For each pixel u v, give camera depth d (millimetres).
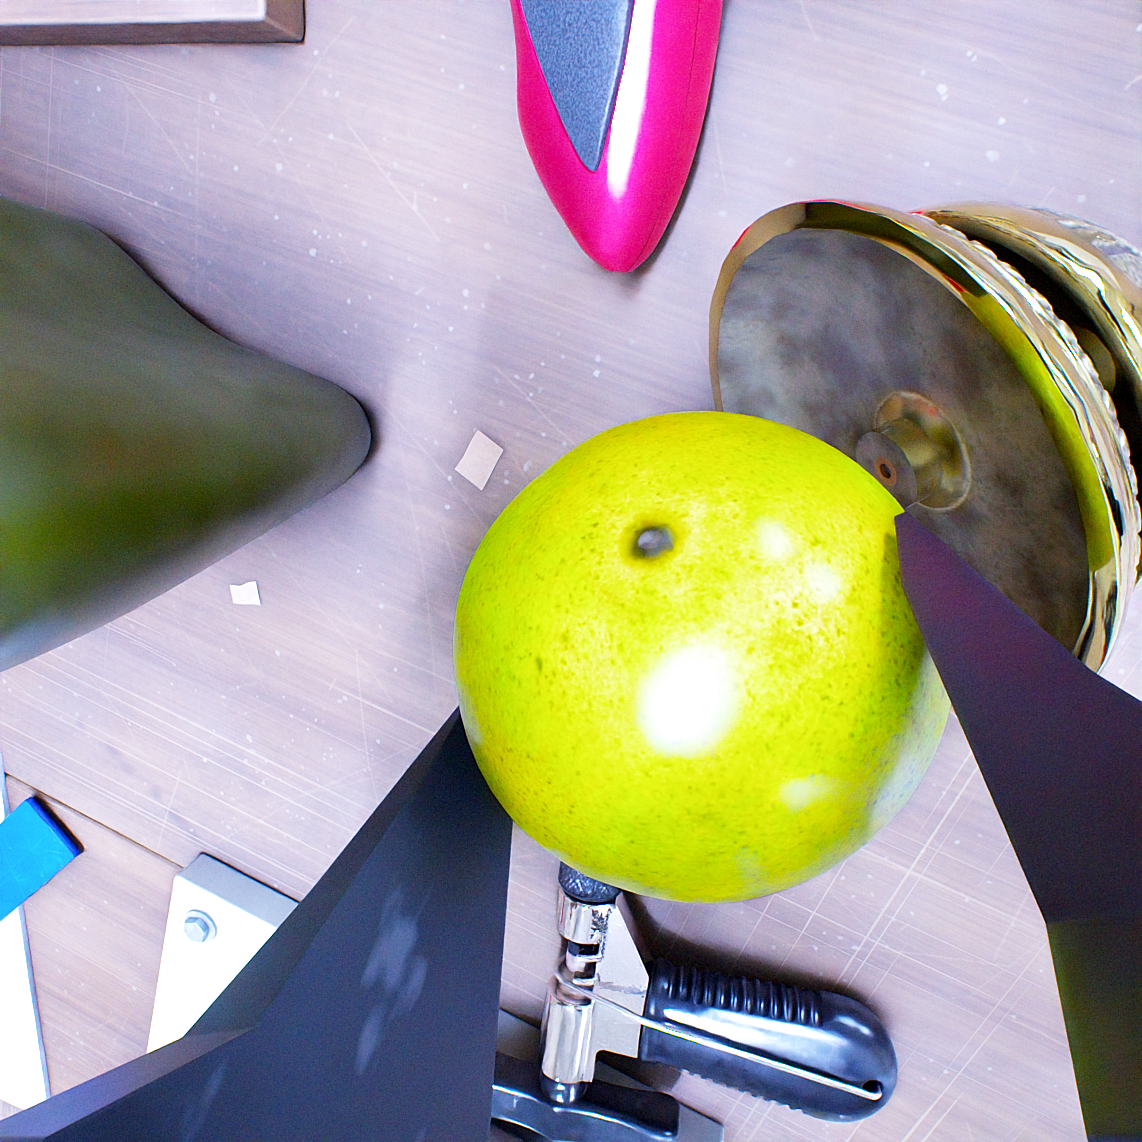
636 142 152
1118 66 155
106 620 138
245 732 277
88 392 128
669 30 144
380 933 106
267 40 198
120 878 321
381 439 226
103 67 216
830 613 87
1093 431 98
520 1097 248
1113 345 111
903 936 227
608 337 199
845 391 159
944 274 105
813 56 169
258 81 205
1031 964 218
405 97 196
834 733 87
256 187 214
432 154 198
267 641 261
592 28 146
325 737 267
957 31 160
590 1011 239
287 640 259
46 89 223
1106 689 57
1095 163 160
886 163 171
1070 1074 225
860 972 234
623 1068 273
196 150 216
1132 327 110
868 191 173
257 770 281
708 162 181
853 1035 221
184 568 147
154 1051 97
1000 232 119
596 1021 240
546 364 206
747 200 181
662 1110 246
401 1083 103
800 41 169
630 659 88
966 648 69
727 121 177
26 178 234
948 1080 237
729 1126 268
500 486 220
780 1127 261
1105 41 154
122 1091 83
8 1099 396
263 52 202
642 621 88
